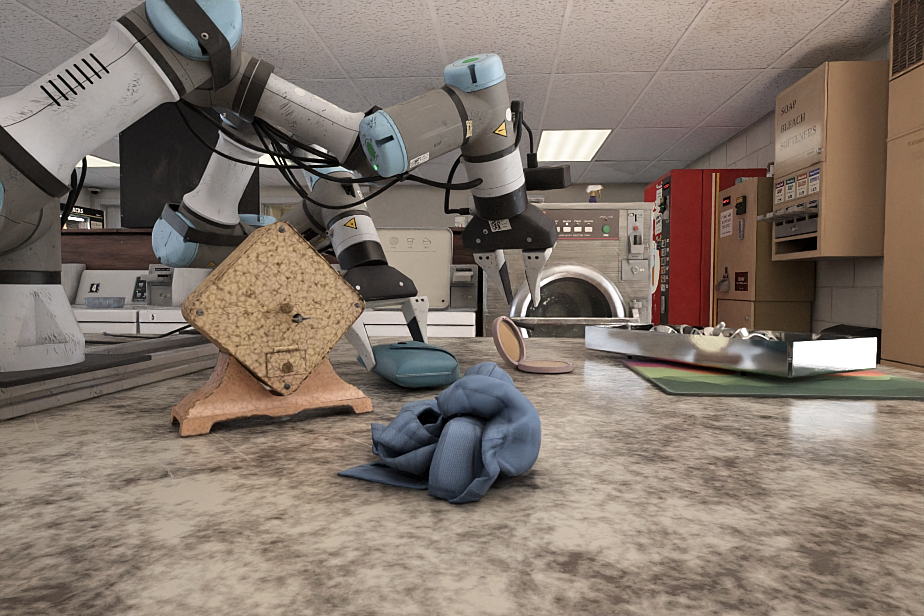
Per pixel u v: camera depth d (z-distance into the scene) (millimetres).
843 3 2527
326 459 385
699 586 224
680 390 623
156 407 545
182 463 375
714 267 4086
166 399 583
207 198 900
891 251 2430
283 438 437
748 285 3539
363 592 219
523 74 3380
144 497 315
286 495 319
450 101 569
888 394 605
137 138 2967
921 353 2253
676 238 4098
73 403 561
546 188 697
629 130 4607
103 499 312
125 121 495
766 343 668
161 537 266
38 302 556
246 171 903
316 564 241
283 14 2645
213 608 208
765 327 3505
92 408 539
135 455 392
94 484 335
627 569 237
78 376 568
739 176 4051
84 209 6081
